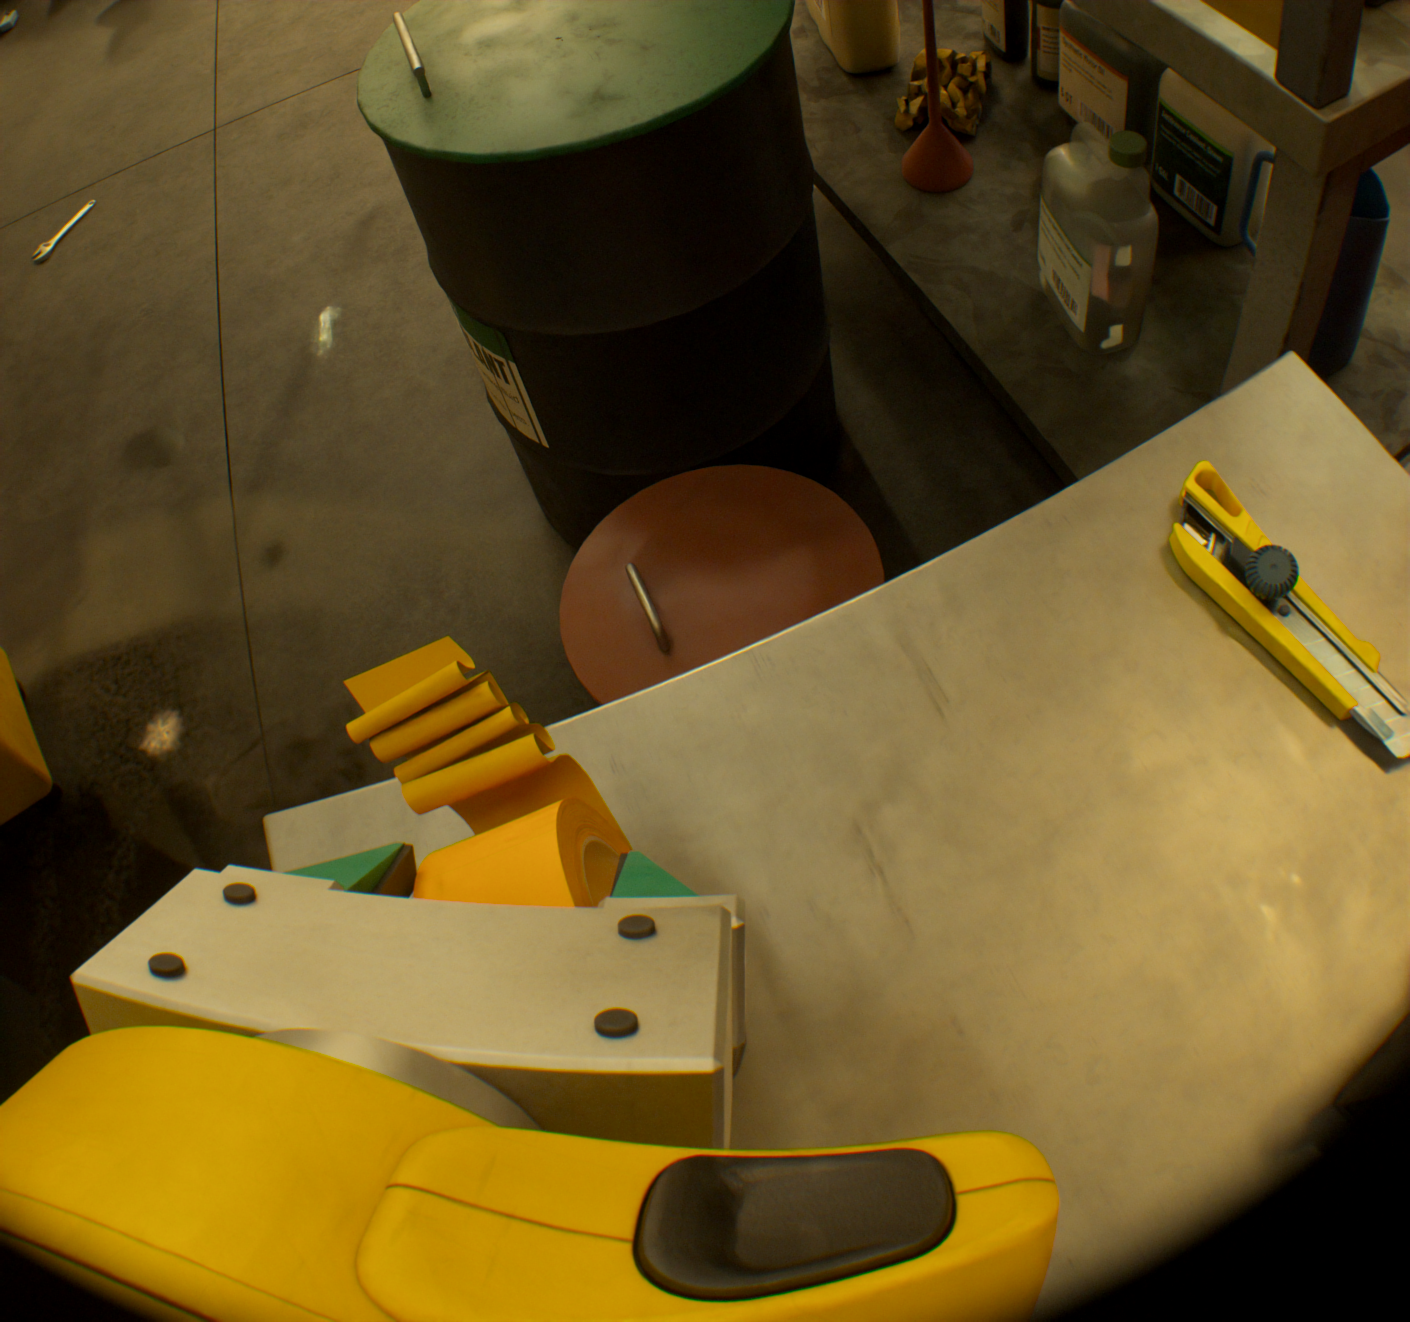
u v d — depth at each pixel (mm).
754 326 1173
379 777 1274
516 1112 105
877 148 1598
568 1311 51
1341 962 214
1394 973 199
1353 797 259
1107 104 1403
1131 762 306
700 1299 54
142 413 1937
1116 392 1150
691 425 1220
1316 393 394
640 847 332
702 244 1068
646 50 1035
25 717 1316
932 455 1478
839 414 1578
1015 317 1279
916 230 1442
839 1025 264
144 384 2002
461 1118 81
